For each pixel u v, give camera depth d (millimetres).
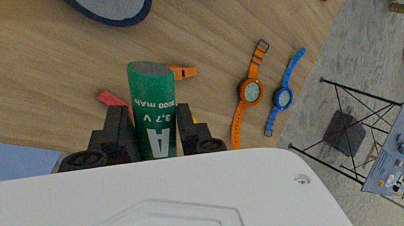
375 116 3331
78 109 331
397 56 3077
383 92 3201
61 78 306
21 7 261
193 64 429
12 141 295
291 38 588
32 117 300
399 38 2892
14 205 50
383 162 1738
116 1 307
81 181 58
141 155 127
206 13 412
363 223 5633
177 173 67
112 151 93
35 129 306
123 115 110
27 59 279
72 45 302
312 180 78
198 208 59
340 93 2300
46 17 277
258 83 534
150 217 55
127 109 115
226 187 66
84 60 316
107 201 55
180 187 63
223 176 70
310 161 2373
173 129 129
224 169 72
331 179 2991
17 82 280
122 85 359
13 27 262
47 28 281
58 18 285
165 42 381
